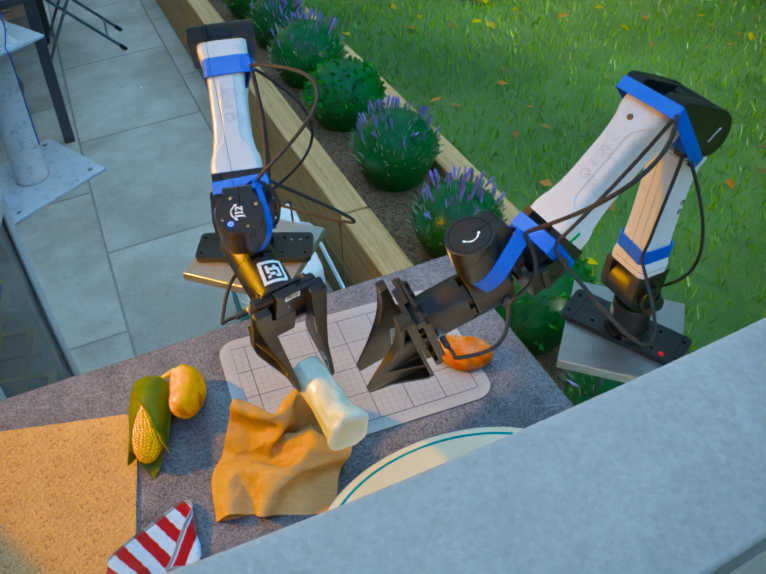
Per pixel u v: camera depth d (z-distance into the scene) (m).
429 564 0.341
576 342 1.091
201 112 3.451
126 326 2.401
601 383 1.458
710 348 0.441
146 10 4.472
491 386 1.054
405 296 0.825
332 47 2.758
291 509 0.905
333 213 2.233
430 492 0.371
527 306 1.669
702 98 0.823
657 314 1.133
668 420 0.401
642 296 0.989
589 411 0.407
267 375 1.069
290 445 0.945
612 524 0.354
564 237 0.802
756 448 0.385
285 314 0.874
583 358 1.067
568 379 1.566
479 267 0.784
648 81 0.803
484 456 0.386
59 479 0.931
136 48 4.034
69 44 4.127
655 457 0.383
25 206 2.894
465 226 0.794
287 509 0.904
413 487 0.373
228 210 0.827
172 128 3.344
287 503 0.906
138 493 0.923
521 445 0.391
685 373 0.426
